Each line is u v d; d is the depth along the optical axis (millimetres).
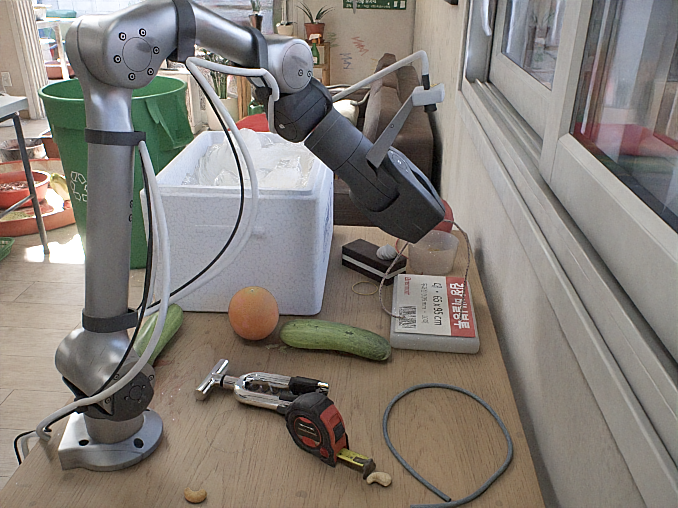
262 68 683
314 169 992
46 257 2842
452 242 1258
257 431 742
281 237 922
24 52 5101
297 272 948
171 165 1005
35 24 5218
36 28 5232
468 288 1018
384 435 732
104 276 625
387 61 3151
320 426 677
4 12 4967
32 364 2082
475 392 814
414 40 4648
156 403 788
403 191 794
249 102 5015
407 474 681
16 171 3595
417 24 4288
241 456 704
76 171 2539
